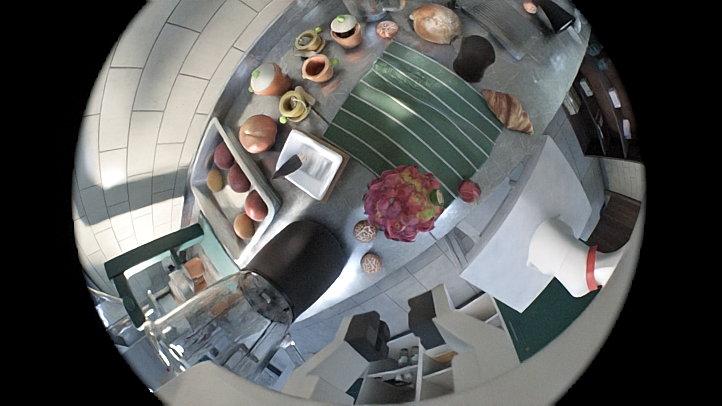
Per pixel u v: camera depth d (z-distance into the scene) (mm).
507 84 226
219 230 413
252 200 370
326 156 319
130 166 181
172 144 299
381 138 314
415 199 207
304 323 1776
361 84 300
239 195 427
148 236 350
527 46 167
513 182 833
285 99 308
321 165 326
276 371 2557
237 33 225
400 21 250
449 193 302
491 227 399
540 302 563
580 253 152
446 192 303
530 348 379
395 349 1395
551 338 301
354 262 376
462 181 265
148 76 111
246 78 348
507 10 148
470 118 265
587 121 546
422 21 206
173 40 107
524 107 226
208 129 343
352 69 299
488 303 1073
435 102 276
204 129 357
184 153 362
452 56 246
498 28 179
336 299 413
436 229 321
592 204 689
